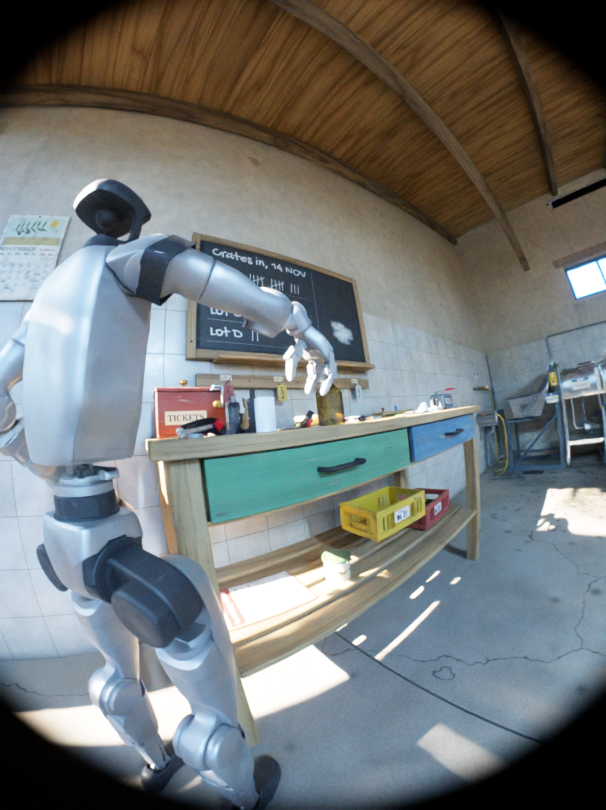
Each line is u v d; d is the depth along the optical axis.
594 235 1.849
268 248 1.362
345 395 1.490
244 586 0.739
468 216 3.002
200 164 1.188
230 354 1.030
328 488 0.566
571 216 2.041
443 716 0.326
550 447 2.568
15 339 0.281
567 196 1.399
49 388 0.221
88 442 0.238
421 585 0.984
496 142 1.596
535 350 2.760
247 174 1.379
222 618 0.270
